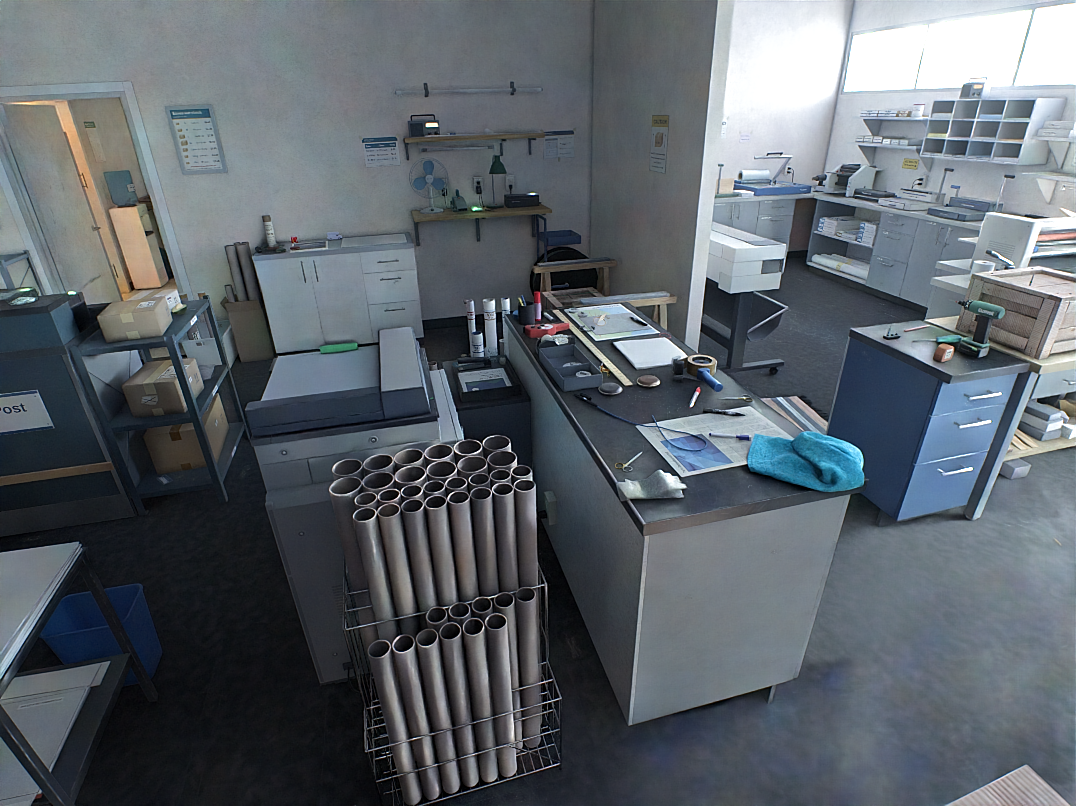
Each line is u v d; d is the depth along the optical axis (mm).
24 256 4200
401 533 1363
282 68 4174
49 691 1705
